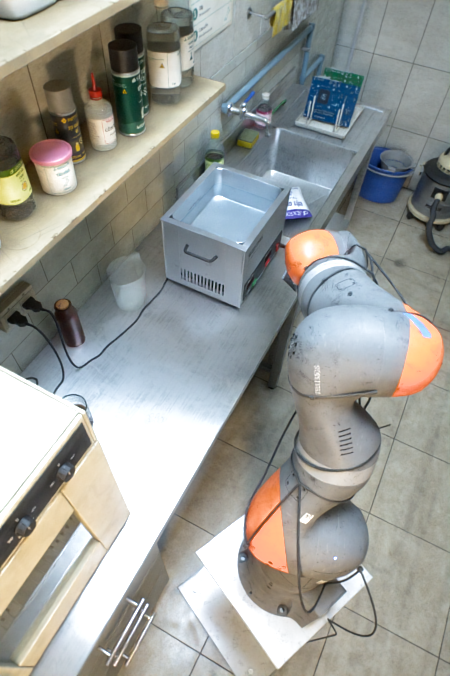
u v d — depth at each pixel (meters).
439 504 2.048
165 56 1.131
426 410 2.319
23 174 0.897
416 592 1.840
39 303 1.204
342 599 1.166
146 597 1.406
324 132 2.170
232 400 1.340
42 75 1.003
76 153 1.050
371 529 1.977
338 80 2.198
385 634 1.752
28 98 0.995
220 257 1.385
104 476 0.860
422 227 3.126
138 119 1.114
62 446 0.665
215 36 1.580
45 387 1.344
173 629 1.741
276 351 2.104
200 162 1.870
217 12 1.521
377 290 0.759
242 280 1.418
